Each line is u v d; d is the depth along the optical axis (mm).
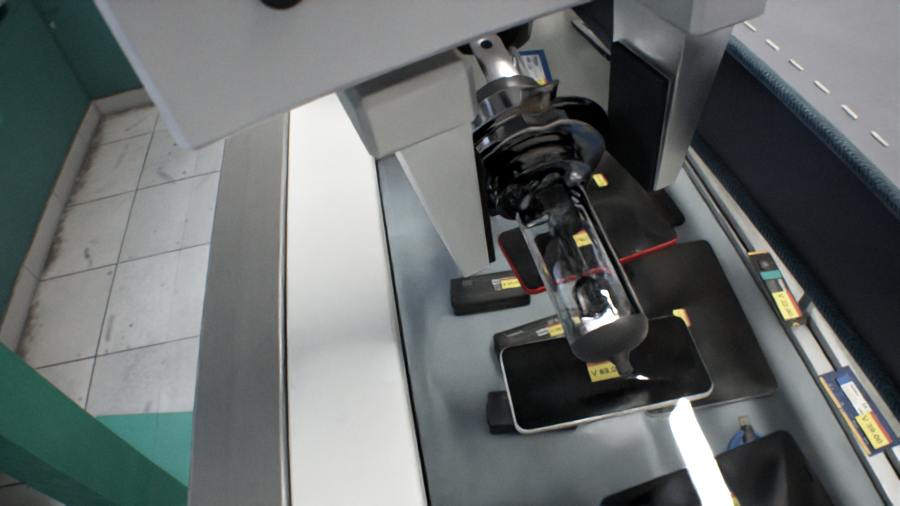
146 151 1791
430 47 75
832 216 146
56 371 1270
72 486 755
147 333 1322
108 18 56
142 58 60
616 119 137
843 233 142
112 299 1399
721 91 184
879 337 122
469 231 119
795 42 146
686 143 130
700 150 166
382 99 83
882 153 116
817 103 129
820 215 147
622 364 119
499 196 133
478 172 110
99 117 1950
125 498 844
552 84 119
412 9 70
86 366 1273
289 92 71
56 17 1666
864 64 138
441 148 99
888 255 137
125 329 1335
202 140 70
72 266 1488
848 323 124
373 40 71
